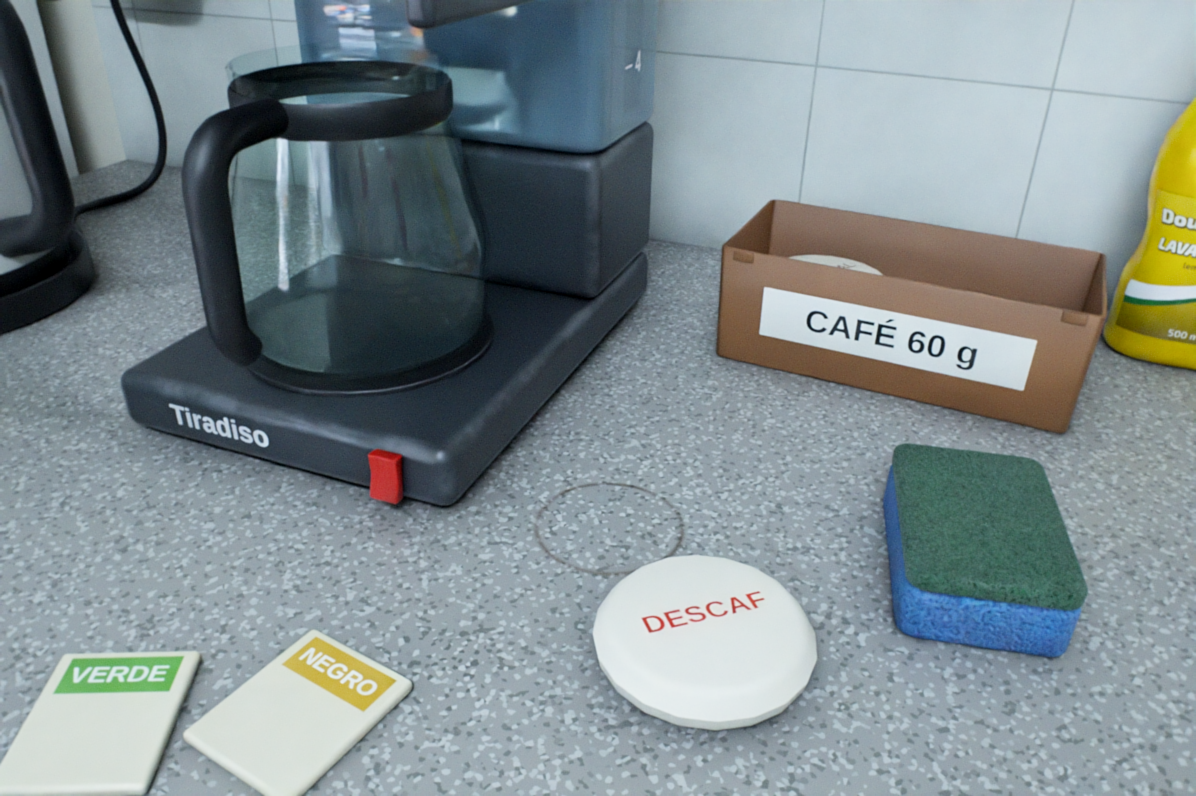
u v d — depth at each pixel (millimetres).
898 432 490
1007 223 631
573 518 420
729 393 522
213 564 388
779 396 520
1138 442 486
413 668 341
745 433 486
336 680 328
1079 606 337
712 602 342
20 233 544
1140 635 362
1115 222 605
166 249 695
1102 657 351
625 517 422
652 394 519
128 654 336
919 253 575
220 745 303
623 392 521
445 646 350
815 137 651
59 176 525
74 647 345
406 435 411
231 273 376
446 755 308
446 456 403
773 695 313
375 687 326
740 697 309
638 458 464
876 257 588
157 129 795
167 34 812
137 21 817
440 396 441
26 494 427
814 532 415
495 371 463
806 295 515
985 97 600
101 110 887
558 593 377
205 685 331
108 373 528
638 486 443
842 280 503
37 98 504
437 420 422
